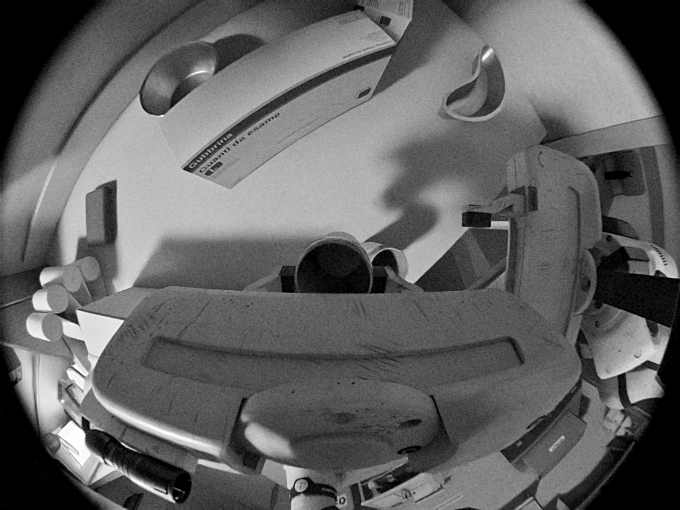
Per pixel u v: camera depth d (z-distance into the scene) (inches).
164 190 10.28
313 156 11.20
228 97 5.85
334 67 6.14
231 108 5.94
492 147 12.40
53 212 7.77
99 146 8.83
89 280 8.95
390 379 2.41
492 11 8.53
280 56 5.83
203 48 7.55
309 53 5.94
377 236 12.19
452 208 12.55
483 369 2.39
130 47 5.63
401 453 2.19
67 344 8.63
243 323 3.08
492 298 3.77
